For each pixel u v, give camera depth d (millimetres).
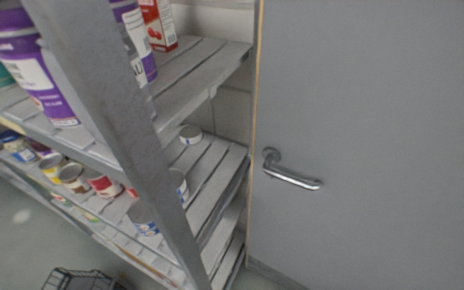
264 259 1093
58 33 140
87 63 160
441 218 447
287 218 741
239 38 567
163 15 464
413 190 438
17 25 226
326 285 925
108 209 630
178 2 584
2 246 1511
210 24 579
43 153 712
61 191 685
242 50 500
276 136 529
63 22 139
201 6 561
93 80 168
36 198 1592
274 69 421
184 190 612
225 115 774
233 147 787
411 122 360
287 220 749
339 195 549
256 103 495
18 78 268
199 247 531
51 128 322
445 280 554
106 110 186
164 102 358
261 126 532
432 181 406
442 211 435
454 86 304
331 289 926
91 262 1406
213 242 884
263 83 453
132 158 230
